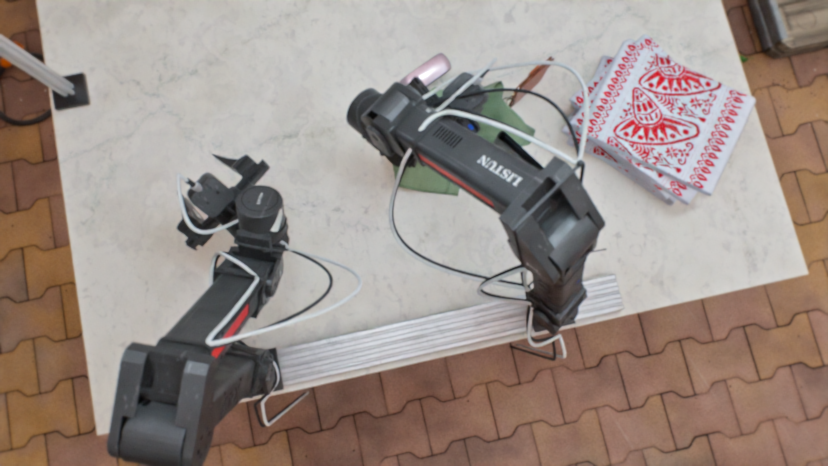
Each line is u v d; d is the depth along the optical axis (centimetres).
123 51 105.8
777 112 184.4
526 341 174.1
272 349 95.5
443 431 170.4
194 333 61.4
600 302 97.3
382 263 100.2
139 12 106.9
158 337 98.4
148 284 99.7
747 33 188.3
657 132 93.2
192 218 86.6
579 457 169.3
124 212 101.5
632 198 101.9
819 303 175.8
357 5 107.1
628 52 95.4
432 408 171.3
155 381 57.8
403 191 102.1
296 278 99.9
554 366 173.1
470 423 170.7
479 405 171.4
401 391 172.0
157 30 106.4
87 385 172.2
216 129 103.7
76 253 100.5
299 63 105.5
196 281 99.8
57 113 104.1
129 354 56.1
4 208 179.9
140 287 99.6
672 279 99.8
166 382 58.0
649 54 95.2
